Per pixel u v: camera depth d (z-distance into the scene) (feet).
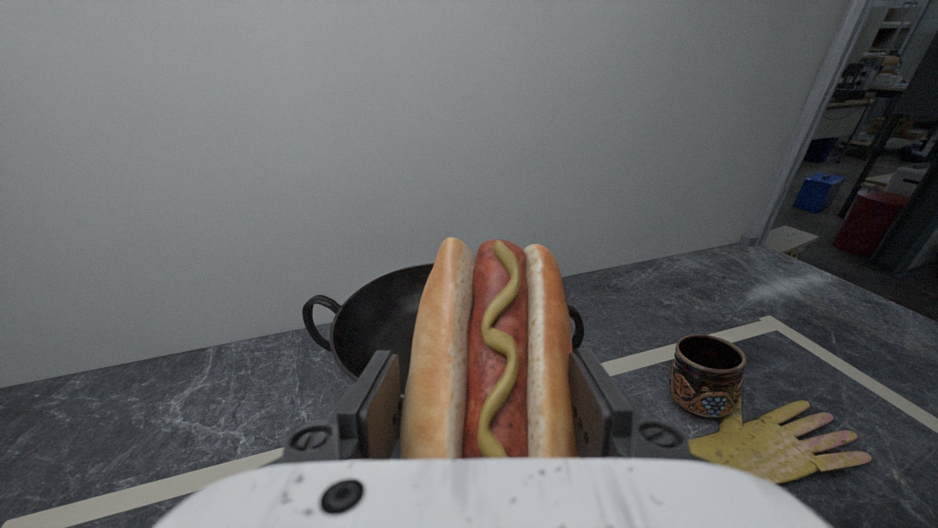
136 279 1.877
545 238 2.567
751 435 1.598
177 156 1.669
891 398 1.802
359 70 1.720
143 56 1.468
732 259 3.008
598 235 2.707
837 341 2.157
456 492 0.172
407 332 1.911
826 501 1.400
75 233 1.696
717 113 2.484
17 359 1.894
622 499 0.167
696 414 1.693
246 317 2.170
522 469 0.186
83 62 1.424
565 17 1.882
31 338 1.864
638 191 2.614
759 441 1.567
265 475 0.186
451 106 1.929
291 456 0.265
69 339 1.923
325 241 2.086
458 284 0.460
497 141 2.103
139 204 1.717
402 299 2.027
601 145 2.329
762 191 3.024
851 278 7.901
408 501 0.167
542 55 1.941
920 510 1.368
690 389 1.641
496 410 0.376
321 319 2.336
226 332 2.178
